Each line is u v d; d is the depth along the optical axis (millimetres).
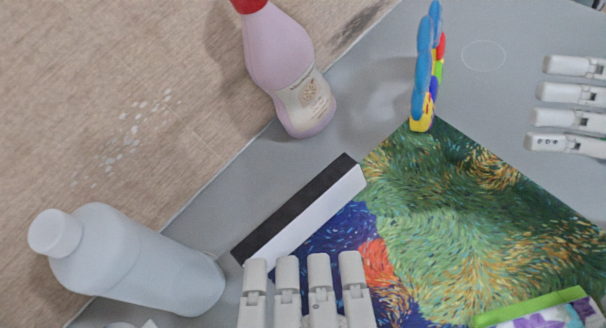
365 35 558
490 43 499
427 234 415
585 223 376
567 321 330
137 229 336
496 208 407
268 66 388
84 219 307
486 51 496
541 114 284
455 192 426
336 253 432
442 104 480
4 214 344
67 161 361
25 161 331
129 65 350
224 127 482
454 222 413
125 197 436
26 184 344
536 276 368
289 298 247
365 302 237
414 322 381
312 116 475
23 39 277
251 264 271
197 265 407
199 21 373
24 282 402
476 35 510
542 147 296
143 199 457
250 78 463
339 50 544
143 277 333
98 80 338
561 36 477
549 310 340
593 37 464
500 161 427
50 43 292
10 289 394
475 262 390
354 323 224
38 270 406
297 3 443
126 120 381
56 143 343
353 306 235
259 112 509
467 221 410
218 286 436
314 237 447
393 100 501
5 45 270
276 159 508
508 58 483
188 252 410
